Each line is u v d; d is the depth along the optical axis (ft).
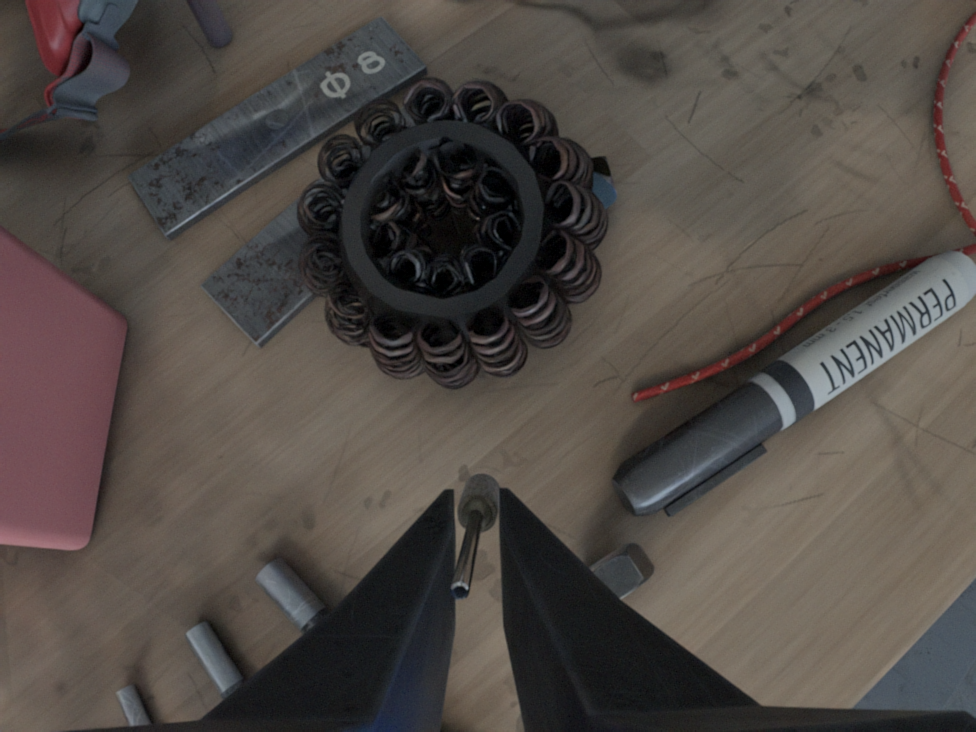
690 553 0.732
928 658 2.635
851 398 0.770
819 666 0.696
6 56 0.939
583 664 0.249
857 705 2.601
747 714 0.197
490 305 0.661
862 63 0.888
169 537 0.753
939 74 0.869
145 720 0.690
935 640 2.652
